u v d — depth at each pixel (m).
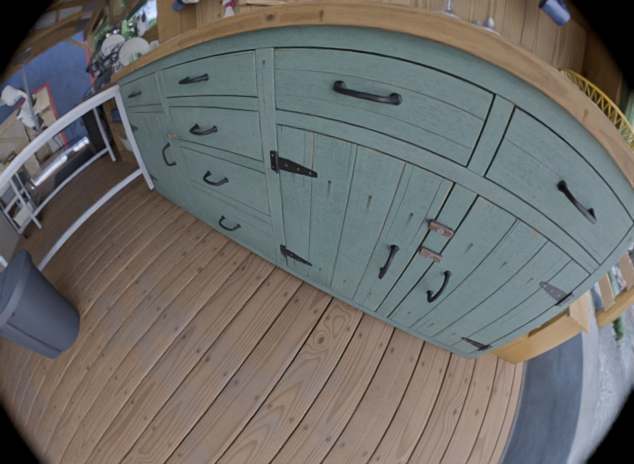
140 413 0.476
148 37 0.946
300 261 0.756
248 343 0.741
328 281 0.752
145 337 0.693
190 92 0.467
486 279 0.384
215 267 0.950
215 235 1.075
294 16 0.213
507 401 0.508
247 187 0.632
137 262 0.932
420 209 0.384
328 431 0.542
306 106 0.360
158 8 0.485
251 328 0.781
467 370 0.648
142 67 0.468
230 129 0.499
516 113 0.175
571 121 0.113
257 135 0.471
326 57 0.274
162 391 0.564
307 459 0.469
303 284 0.918
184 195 0.962
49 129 0.422
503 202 0.271
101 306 0.736
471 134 0.242
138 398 0.516
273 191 0.581
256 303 0.851
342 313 0.838
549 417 0.347
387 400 0.610
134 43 0.742
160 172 0.964
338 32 0.232
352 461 0.462
